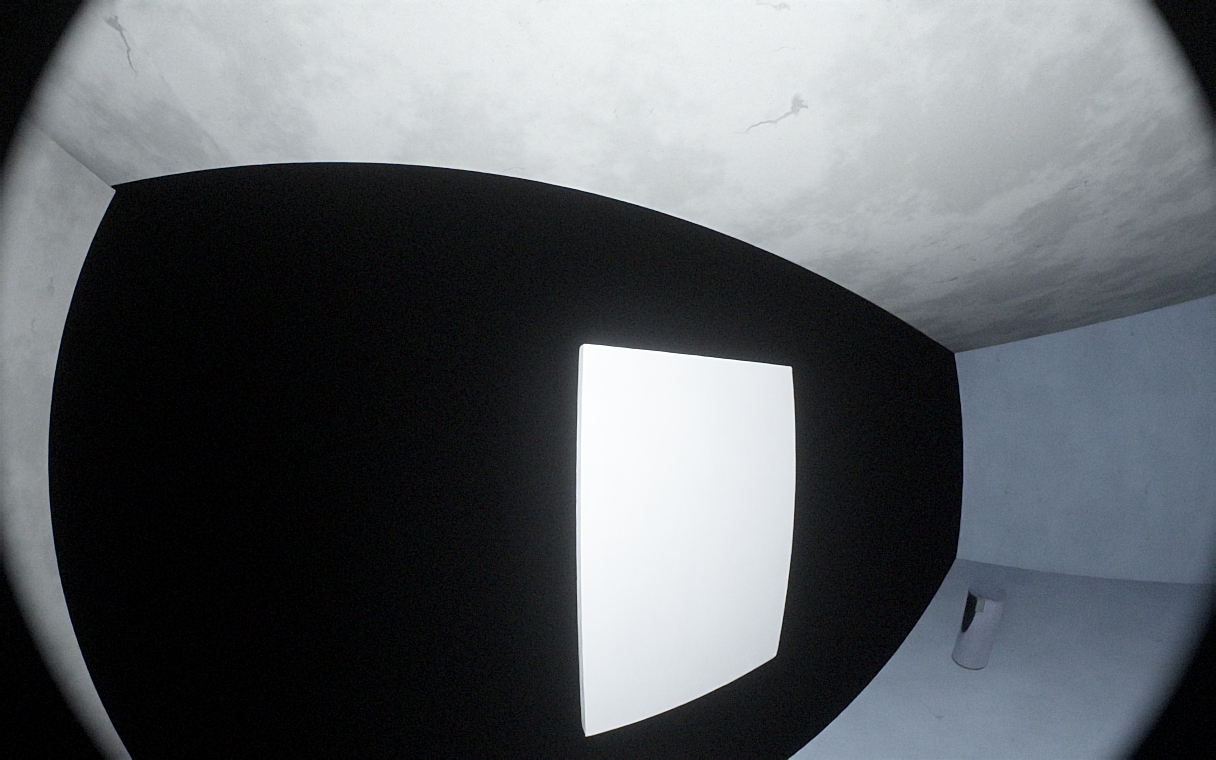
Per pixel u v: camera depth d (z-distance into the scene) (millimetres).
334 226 509
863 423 1162
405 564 470
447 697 416
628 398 683
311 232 483
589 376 657
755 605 727
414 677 403
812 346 1062
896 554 1229
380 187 564
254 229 413
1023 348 1710
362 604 408
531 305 674
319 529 409
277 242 443
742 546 739
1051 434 1335
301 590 355
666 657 597
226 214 372
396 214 575
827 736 785
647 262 817
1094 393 923
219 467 323
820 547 930
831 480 1000
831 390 1075
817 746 743
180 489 256
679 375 746
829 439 1025
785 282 1060
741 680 706
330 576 394
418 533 497
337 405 475
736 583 713
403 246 575
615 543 612
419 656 424
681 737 586
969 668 729
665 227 868
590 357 665
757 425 823
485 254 649
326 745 231
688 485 705
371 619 407
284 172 451
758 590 739
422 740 348
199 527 264
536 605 554
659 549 647
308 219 481
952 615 1286
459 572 511
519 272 675
